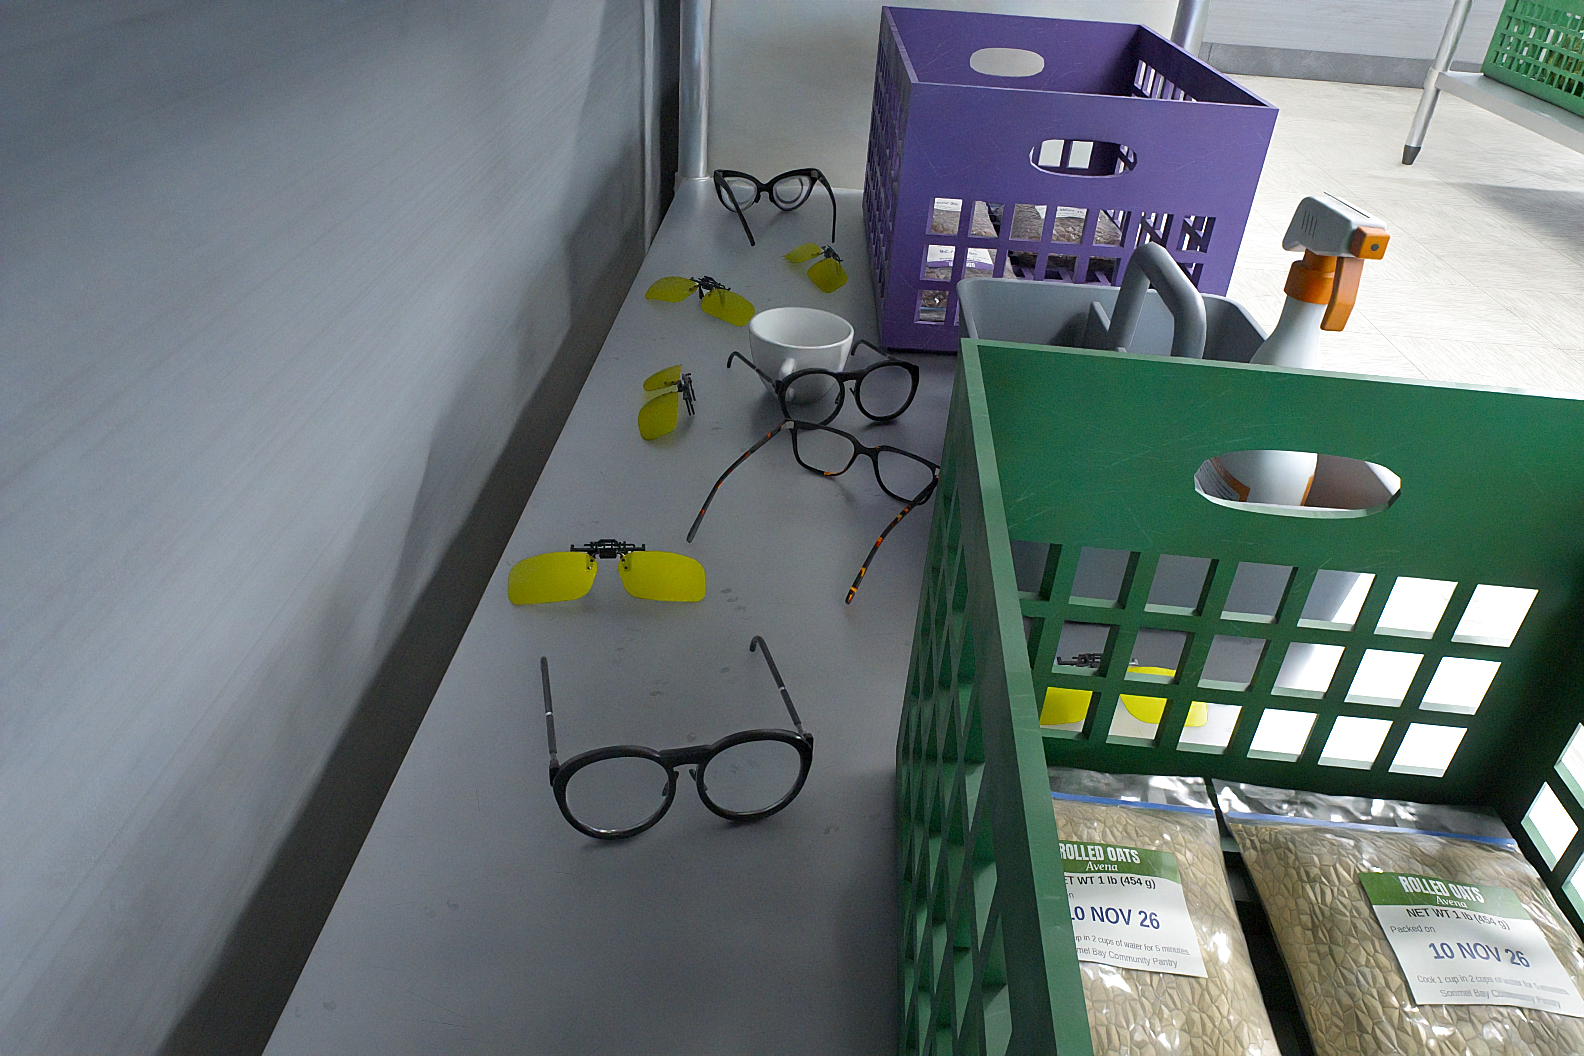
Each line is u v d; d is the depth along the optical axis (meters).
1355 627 0.567
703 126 1.591
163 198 0.453
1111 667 0.591
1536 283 2.241
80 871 0.435
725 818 0.594
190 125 0.468
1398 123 3.513
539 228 1.059
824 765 0.639
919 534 0.853
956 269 1.090
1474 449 0.510
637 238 1.628
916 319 1.121
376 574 0.718
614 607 0.752
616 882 0.561
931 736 0.481
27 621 0.393
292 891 0.630
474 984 0.508
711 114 1.711
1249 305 2.027
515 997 0.503
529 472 1.099
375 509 0.707
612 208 1.417
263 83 0.525
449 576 0.870
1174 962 0.469
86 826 0.436
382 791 0.761
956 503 0.469
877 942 0.540
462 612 0.913
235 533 0.533
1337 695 0.589
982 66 1.646
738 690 0.689
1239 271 2.186
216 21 0.481
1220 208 1.054
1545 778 0.571
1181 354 0.765
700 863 0.574
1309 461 0.745
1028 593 0.577
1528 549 0.535
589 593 0.763
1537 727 0.581
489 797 0.603
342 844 0.698
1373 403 0.502
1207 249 1.075
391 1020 0.490
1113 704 0.604
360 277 0.654
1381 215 2.595
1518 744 0.595
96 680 0.435
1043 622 0.580
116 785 0.454
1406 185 2.850
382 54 0.660
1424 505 0.527
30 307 0.381
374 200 0.666
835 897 0.561
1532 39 2.687
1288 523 0.537
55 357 0.396
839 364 1.005
